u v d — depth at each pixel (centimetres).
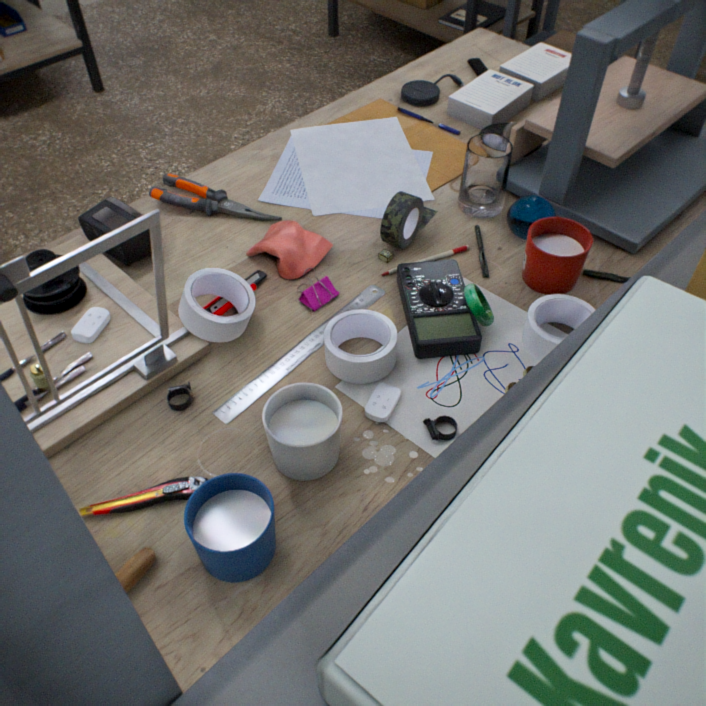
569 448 24.0
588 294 107.3
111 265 108.7
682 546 21.7
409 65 156.4
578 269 104.1
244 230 117.5
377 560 30.6
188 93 327.7
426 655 19.5
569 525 22.1
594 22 101.4
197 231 117.2
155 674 25.0
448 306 101.0
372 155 131.6
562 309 101.1
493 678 19.1
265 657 27.9
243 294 101.0
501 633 19.9
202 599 75.4
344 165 129.6
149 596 75.6
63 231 259.6
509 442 24.4
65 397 85.3
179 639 72.6
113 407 90.8
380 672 19.2
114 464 86.7
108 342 97.9
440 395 94.0
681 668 19.3
